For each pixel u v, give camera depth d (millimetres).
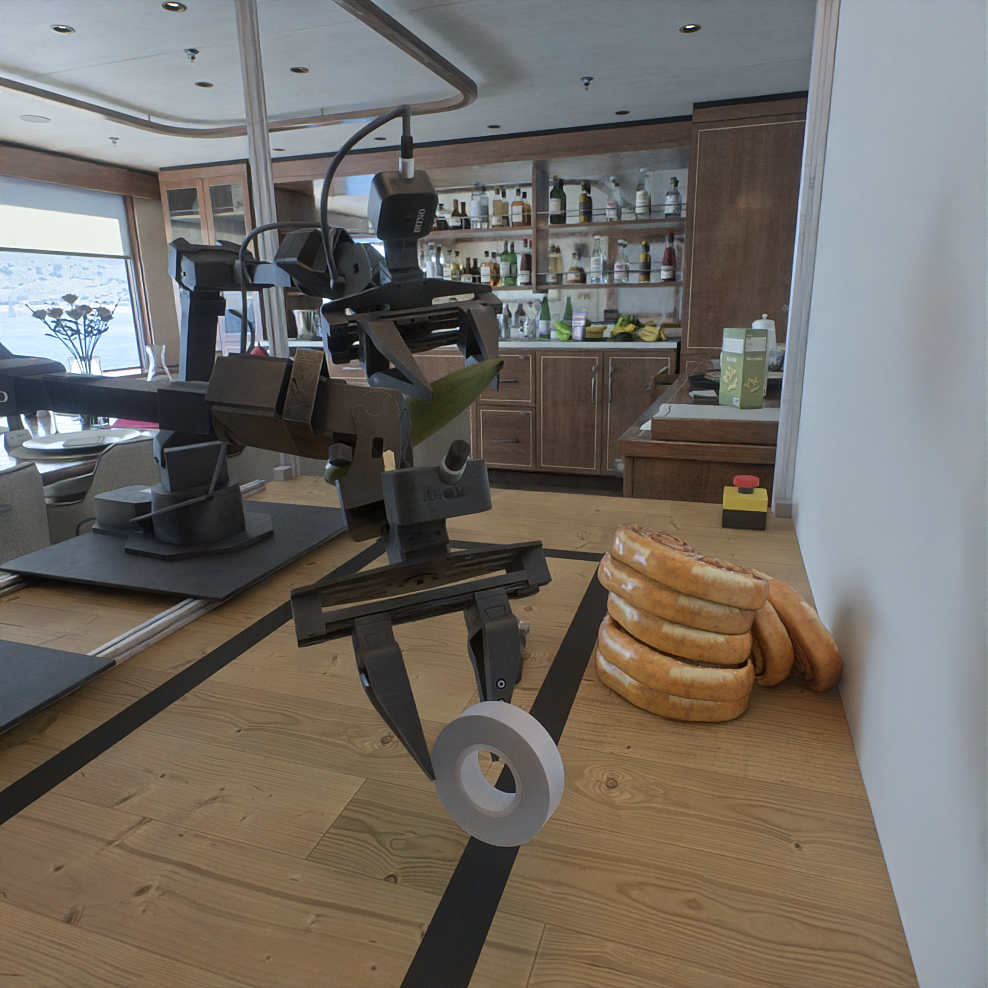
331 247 631
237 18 1302
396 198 515
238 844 486
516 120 3916
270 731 615
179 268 834
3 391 442
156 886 452
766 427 1300
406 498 319
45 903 440
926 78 495
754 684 677
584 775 551
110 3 2337
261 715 639
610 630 662
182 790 542
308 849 480
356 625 379
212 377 416
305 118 3649
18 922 427
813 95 1051
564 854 472
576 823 500
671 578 598
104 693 681
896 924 415
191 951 406
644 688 631
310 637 394
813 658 630
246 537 1027
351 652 753
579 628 799
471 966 393
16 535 1531
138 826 505
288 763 571
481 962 396
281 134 4141
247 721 631
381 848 480
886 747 478
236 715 640
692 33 2687
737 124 3569
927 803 385
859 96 783
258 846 484
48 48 2727
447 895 441
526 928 417
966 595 348
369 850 479
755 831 490
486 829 371
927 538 418
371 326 515
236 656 748
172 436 978
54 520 1859
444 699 660
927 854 379
